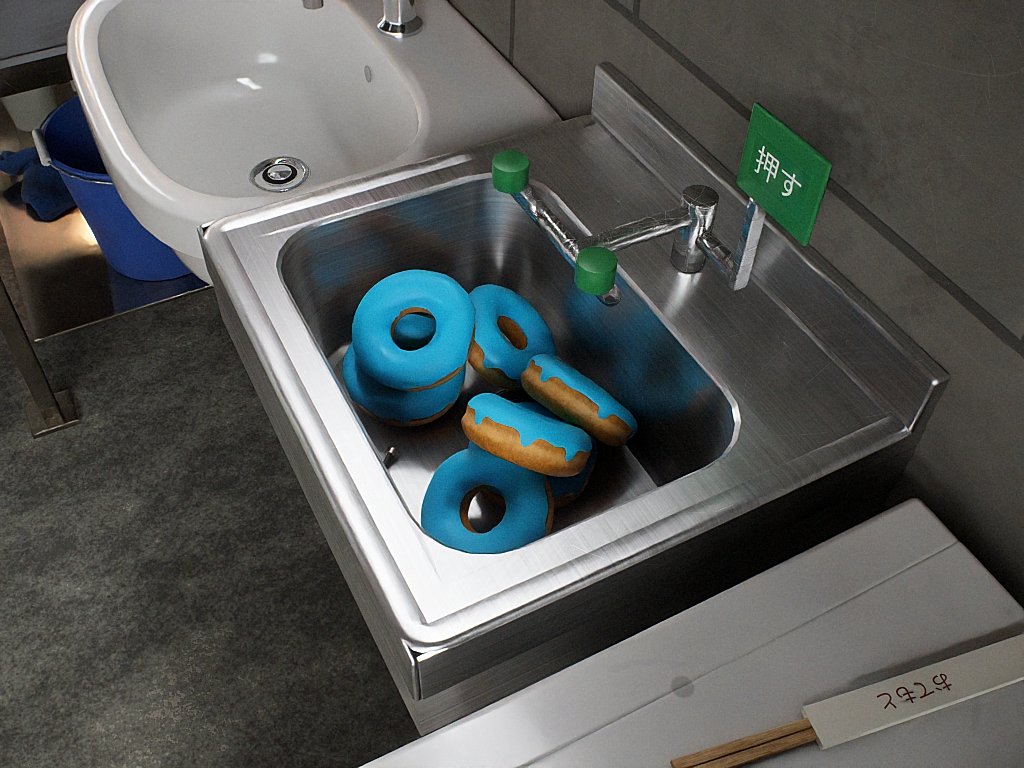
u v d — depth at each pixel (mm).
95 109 964
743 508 612
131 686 1449
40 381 1704
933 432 658
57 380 1845
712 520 605
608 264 619
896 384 654
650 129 818
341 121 1190
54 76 1360
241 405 1816
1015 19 499
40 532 1622
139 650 1488
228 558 1600
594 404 734
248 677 1465
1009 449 602
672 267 761
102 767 1368
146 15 1150
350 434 644
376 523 599
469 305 772
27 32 1283
